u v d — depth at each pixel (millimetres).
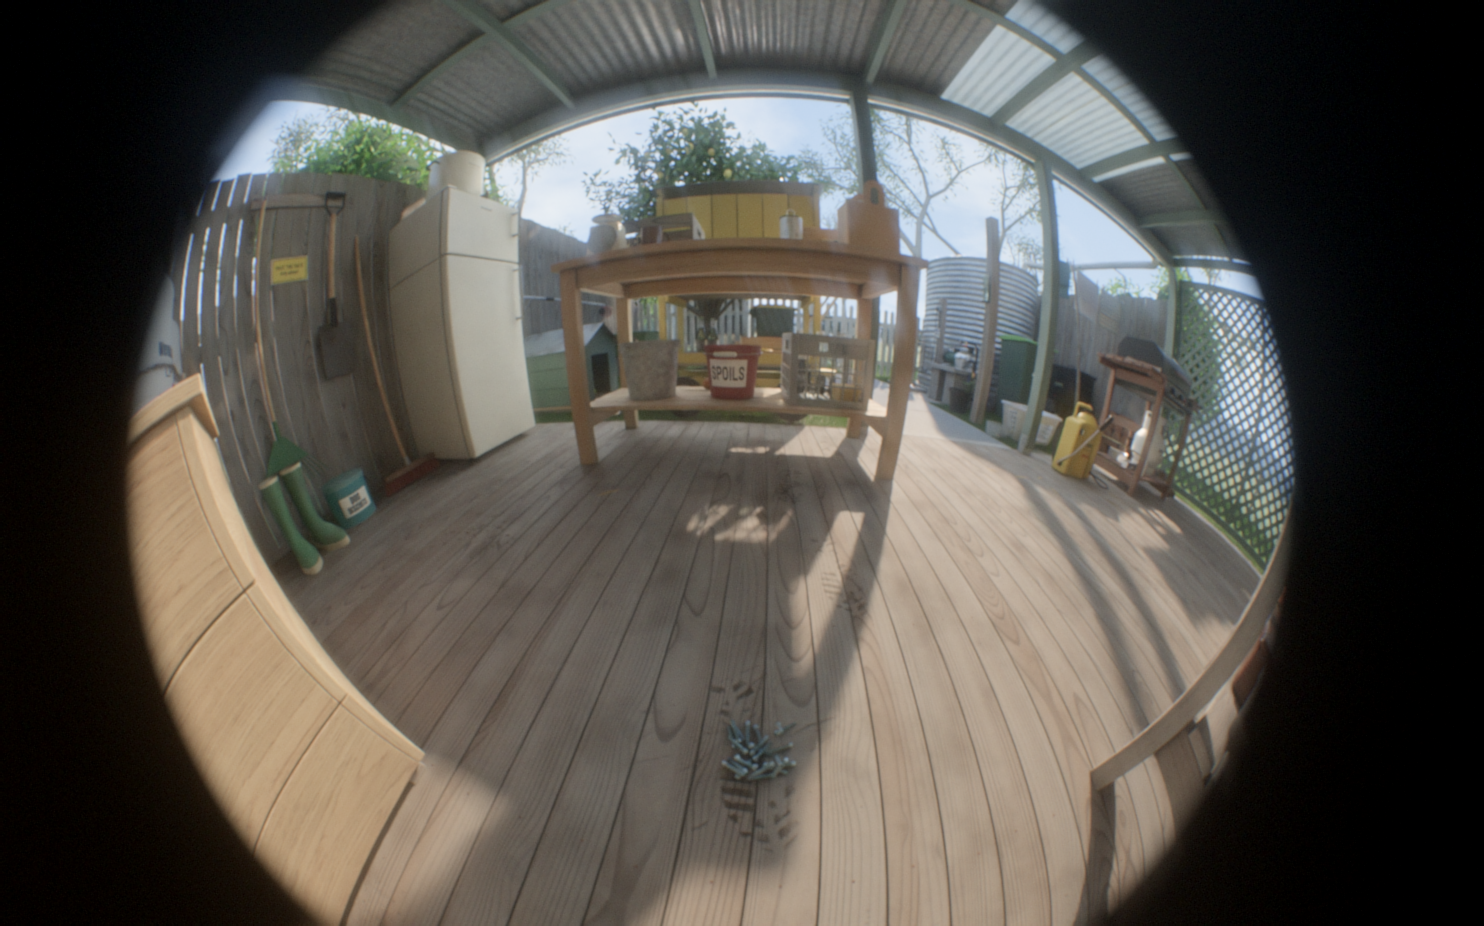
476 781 253
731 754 348
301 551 504
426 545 754
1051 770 175
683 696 438
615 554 769
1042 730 243
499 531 846
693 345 4843
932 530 820
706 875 192
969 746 280
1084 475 1130
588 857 199
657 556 765
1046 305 1044
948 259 2575
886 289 960
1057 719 243
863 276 834
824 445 1481
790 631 552
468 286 1066
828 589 645
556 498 1036
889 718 365
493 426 1447
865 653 487
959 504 942
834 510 941
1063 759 177
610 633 550
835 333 4399
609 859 201
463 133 835
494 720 353
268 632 83
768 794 290
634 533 853
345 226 523
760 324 3590
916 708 369
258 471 424
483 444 1386
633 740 365
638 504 996
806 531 847
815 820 248
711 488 1087
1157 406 606
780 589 656
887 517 893
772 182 1244
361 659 359
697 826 253
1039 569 587
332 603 456
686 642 538
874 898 131
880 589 633
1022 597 520
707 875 192
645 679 464
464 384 1199
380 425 1122
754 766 319
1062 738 209
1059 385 2100
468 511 951
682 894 167
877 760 311
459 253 943
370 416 1047
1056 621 424
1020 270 1996
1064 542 664
